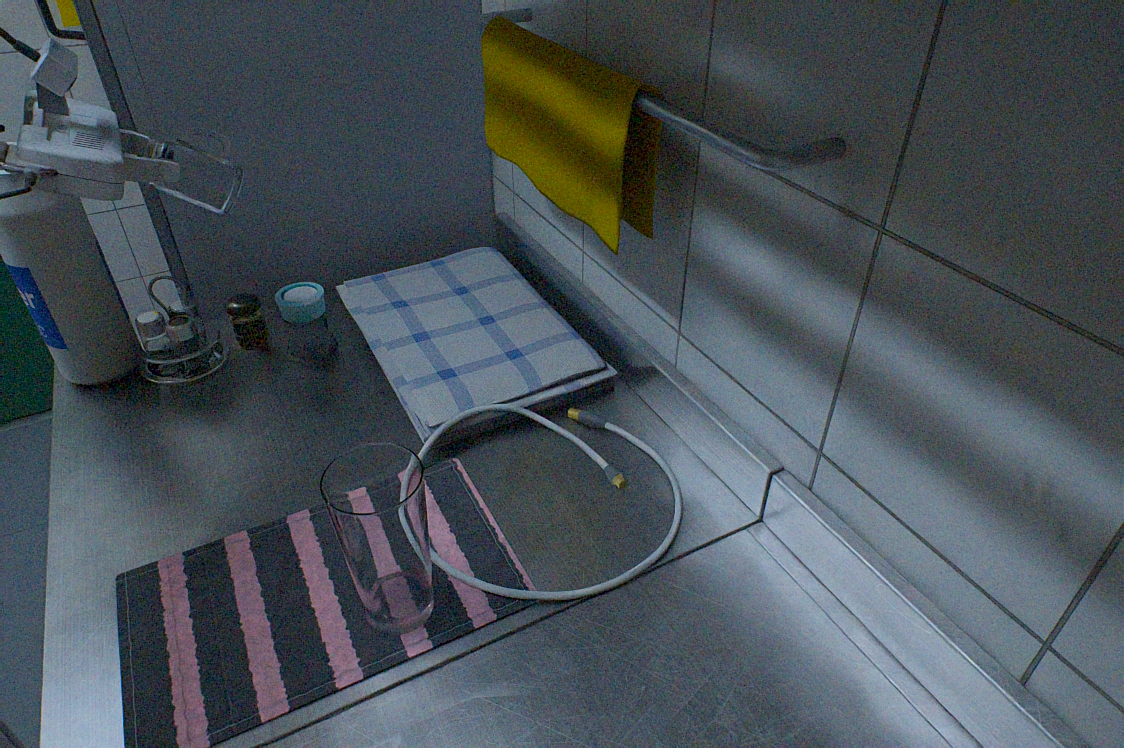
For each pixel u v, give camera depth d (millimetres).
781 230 577
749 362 661
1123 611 408
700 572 637
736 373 684
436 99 989
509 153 816
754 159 483
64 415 810
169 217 912
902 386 513
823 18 485
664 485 720
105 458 755
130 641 584
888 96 458
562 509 696
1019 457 447
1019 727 481
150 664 568
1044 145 384
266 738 524
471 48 975
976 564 499
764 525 679
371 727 530
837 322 551
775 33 525
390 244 1070
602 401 824
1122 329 375
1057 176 382
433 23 936
